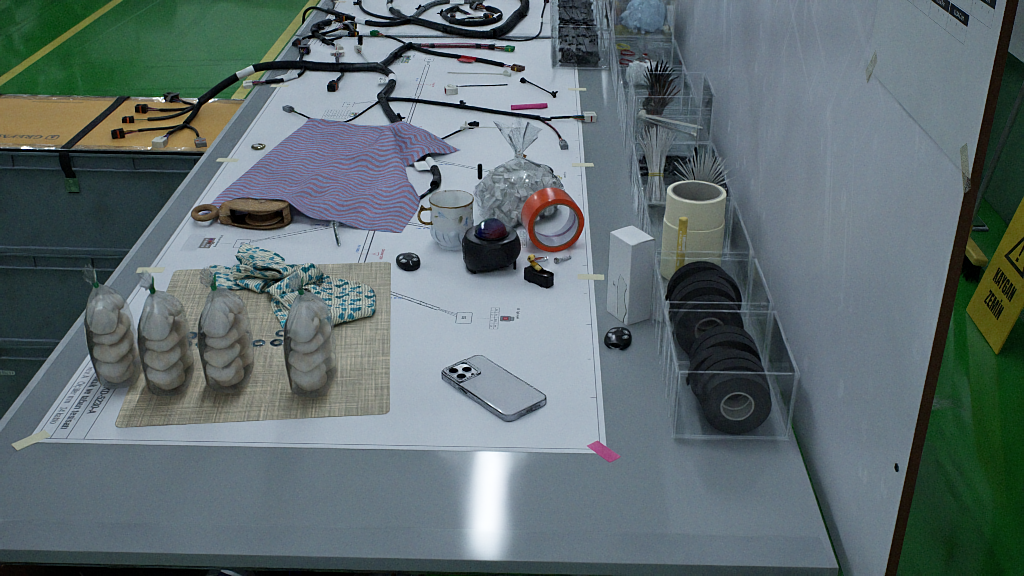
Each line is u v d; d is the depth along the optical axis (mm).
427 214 2048
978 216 4261
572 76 2805
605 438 1426
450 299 1757
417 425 1451
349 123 2479
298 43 3032
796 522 1282
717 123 2223
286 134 2424
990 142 4386
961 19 930
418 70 2847
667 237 1777
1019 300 3316
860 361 1209
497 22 3276
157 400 1499
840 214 1299
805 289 1464
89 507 1303
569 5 3334
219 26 6767
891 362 1103
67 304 2815
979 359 3355
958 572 2533
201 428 1444
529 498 1320
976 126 894
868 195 1189
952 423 3057
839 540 1281
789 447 1411
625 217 2040
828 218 1353
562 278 1822
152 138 2678
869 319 1178
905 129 1071
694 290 1582
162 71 5942
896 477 1082
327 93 2679
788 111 1583
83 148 2618
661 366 1583
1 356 2899
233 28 6726
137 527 1272
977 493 2786
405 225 2002
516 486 1340
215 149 2344
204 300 1749
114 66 6021
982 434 3011
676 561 1223
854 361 1232
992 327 3432
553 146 2363
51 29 6695
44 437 1425
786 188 1588
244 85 2718
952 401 3153
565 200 1870
